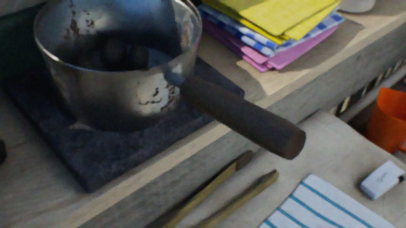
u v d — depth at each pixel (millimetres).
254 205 936
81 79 377
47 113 438
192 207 909
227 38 564
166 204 909
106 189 402
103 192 400
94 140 417
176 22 482
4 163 415
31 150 428
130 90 385
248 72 537
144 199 837
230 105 331
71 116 433
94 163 398
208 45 571
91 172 390
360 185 977
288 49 558
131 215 838
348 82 1237
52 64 387
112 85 377
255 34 531
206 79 492
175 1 469
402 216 940
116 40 487
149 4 488
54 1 442
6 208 381
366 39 616
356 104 1269
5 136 439
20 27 464
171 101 425
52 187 400
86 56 503
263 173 998
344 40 600
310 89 1082
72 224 389
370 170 1026
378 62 1316
